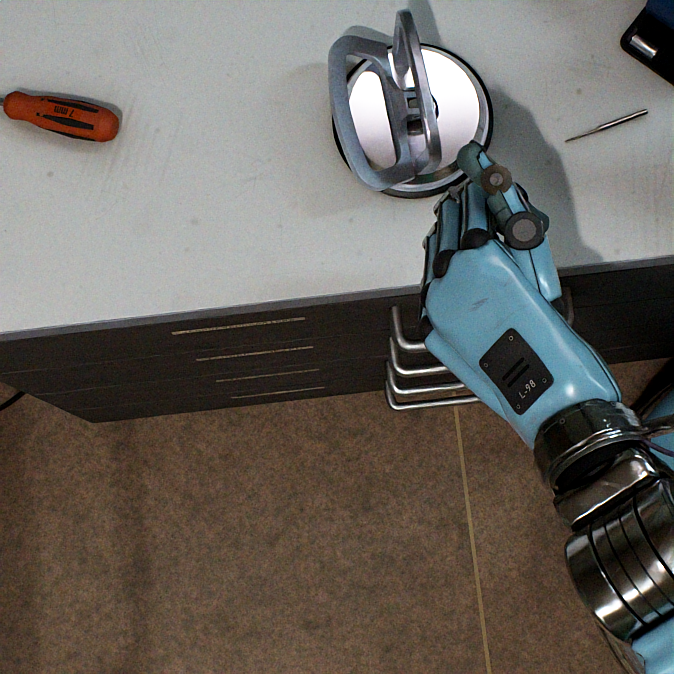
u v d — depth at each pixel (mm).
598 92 964
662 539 655
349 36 928
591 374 719
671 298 1192
